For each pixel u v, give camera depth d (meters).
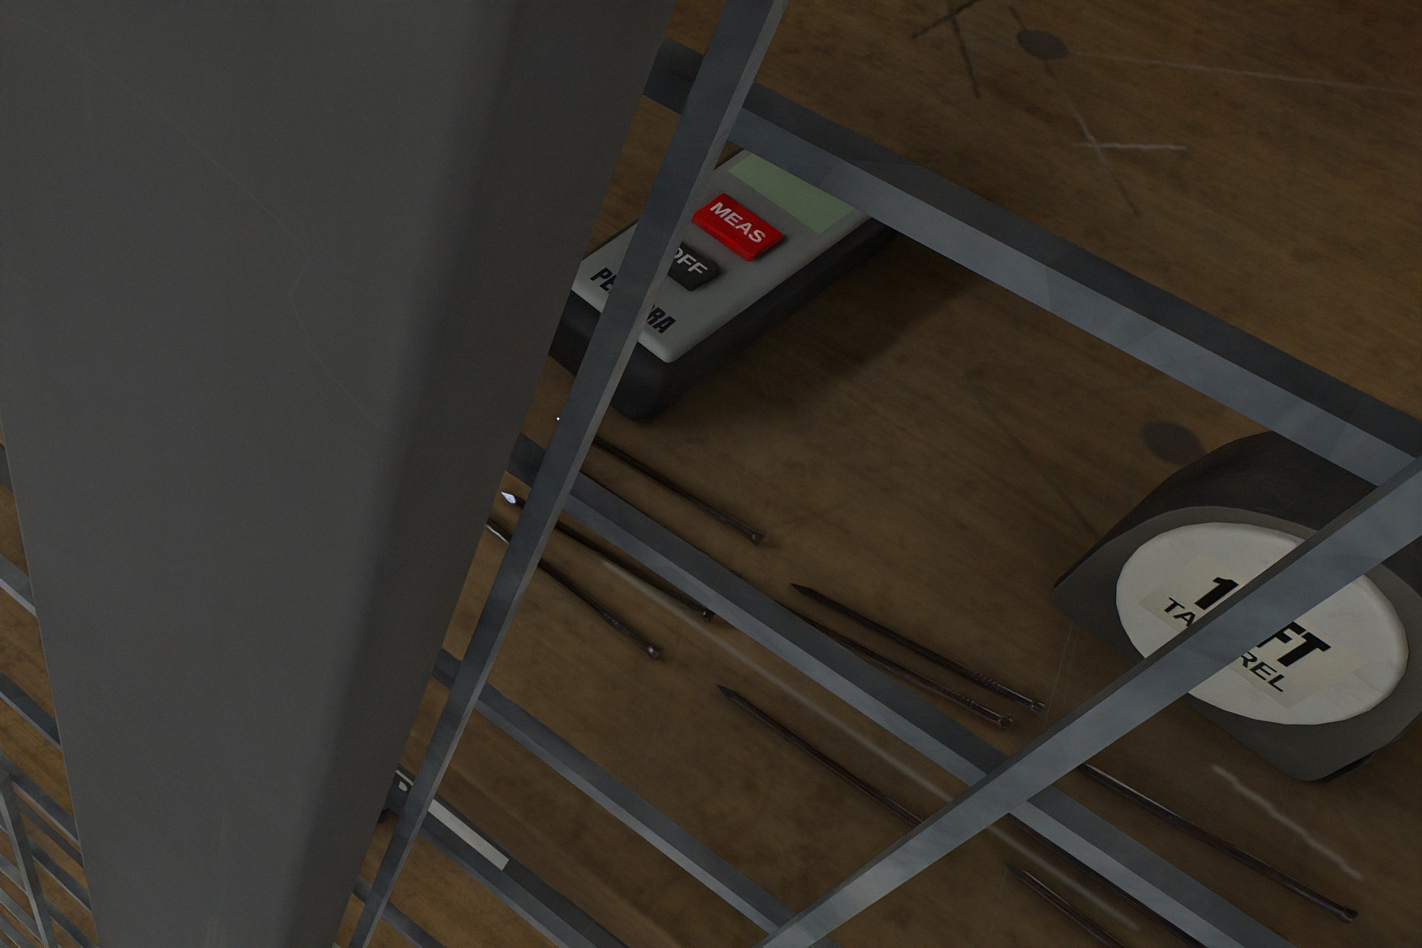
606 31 0.068
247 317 0.089
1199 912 0.121
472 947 0.705
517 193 0.073
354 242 0.077
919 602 0.360
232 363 0.095
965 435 0.384
